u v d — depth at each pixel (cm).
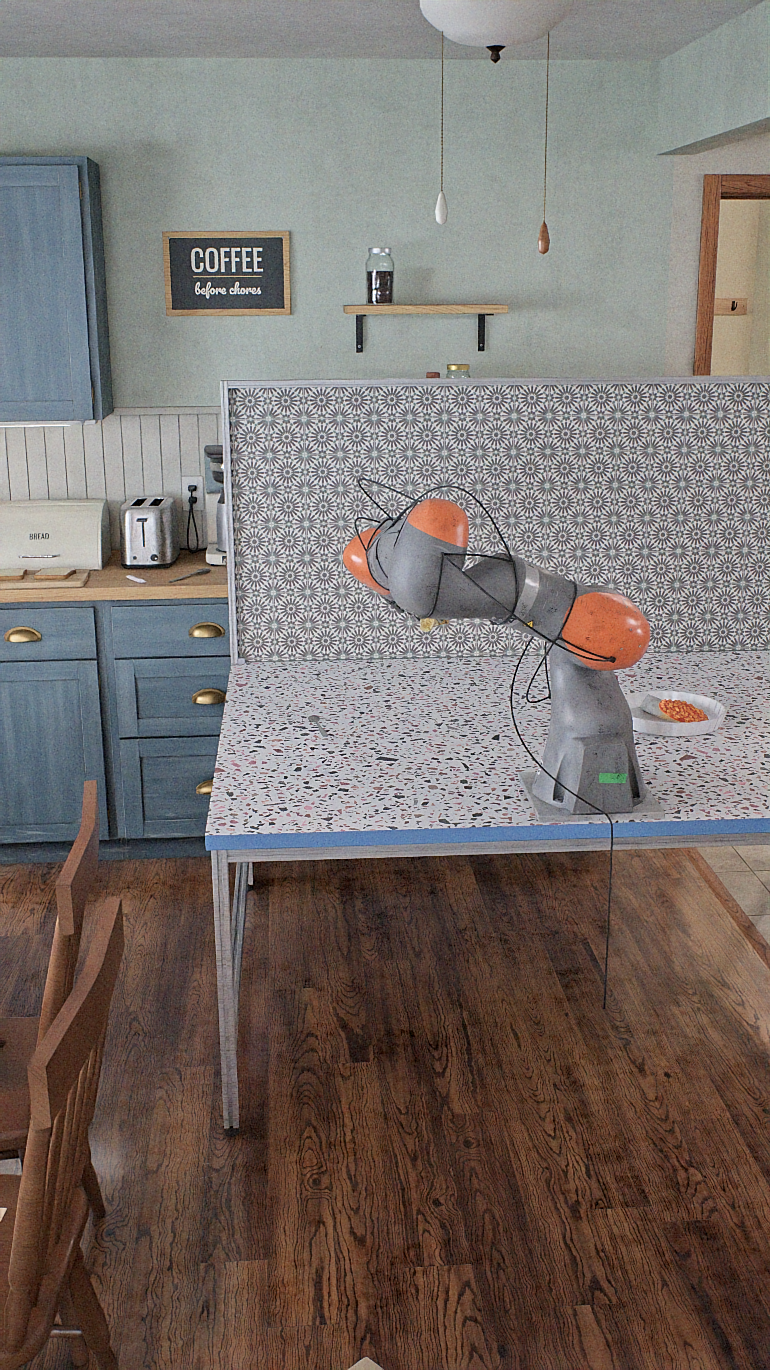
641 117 431.1
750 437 387.9
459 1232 262.7
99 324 413.5
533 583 264.3
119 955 195.6
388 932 385.5
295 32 375.9
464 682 375.6
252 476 381.7
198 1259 255.7
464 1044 328.2
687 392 383.1
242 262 432.3
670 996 349.6
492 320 445.2
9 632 402.0
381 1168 282.1
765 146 436.5
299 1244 259.6
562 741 281.1
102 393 416.6
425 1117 299.4
